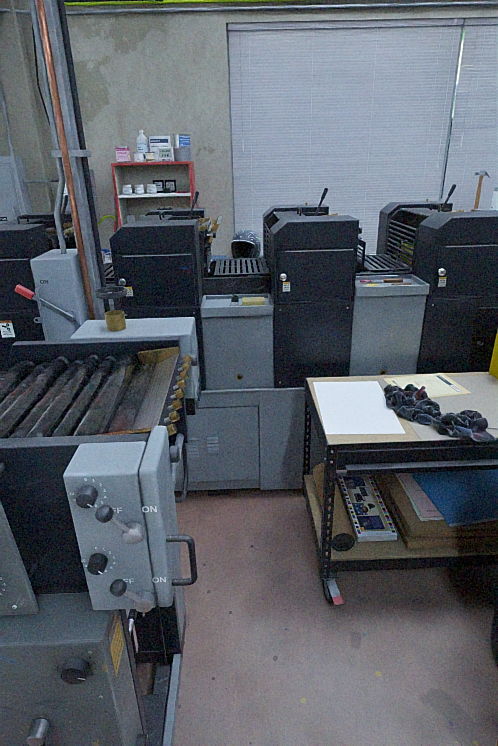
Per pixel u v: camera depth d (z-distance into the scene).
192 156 3.886
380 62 3.678
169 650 1.729
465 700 1.641
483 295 2.216
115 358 1.254
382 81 3.730
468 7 3.528
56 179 3.856
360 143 3.911
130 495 0.714
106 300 1.562
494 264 2.152
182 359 1.245
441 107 3.816
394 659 1.782
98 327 1.334
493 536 1.972
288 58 3.650
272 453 2.534
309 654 1.808
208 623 1.941
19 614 0.869
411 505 2.085
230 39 3.591
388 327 2.274
